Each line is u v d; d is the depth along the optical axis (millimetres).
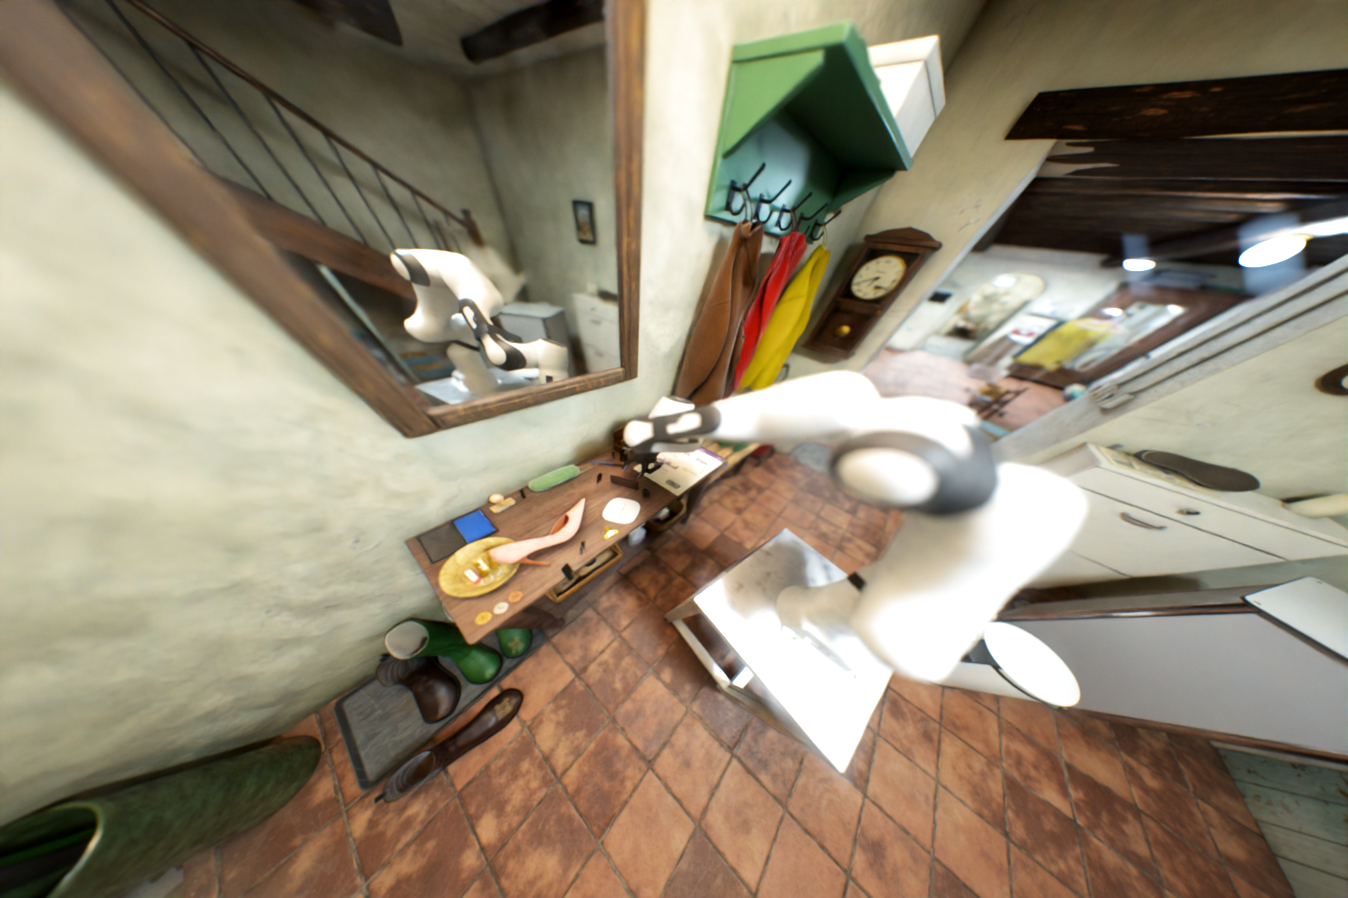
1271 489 965
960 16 739
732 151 514
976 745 974
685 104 438
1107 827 858
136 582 371
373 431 445
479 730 818
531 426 671
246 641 537
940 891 730
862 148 667
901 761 918
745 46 419
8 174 189
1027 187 2143
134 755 536
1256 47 629
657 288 649
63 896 423
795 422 314
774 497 1862
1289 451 902
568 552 659
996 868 771
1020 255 4749
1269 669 705
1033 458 1313
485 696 920
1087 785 928
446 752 739
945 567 276
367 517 535
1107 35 709
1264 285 3585
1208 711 782
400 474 524
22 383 238
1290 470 921
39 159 192
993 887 745
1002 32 784
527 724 882
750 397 368
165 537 362
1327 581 1011
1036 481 225
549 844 715
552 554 650
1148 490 998
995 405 3654
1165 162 848
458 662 926
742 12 408
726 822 777
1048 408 4166
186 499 351
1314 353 788
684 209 561
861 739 950
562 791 785
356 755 783
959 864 768
